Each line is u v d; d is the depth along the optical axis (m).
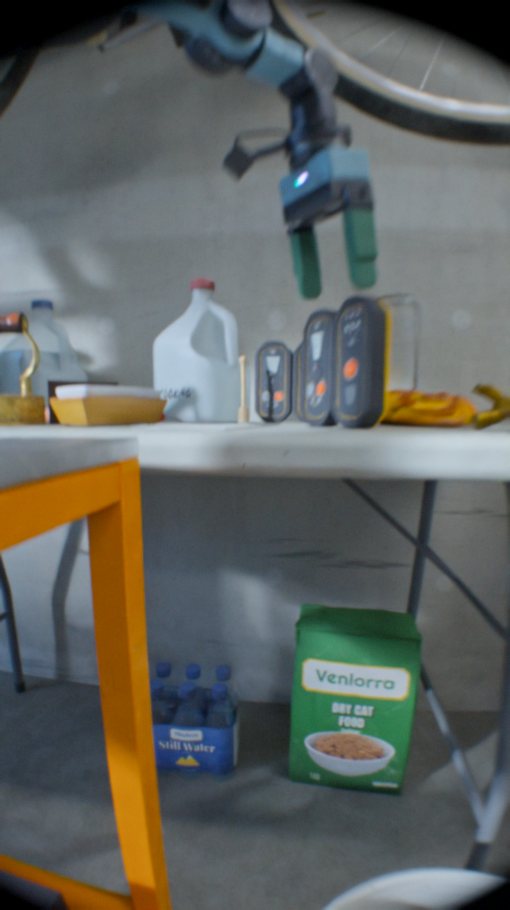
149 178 0.930
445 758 0.861
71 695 1.085
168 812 0.741
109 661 0.327
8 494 0.191
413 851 0.643
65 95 0.921
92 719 0.997
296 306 0.932
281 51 0.332
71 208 0.962
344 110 0.854
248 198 0.910
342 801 0.766
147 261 0.958
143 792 0.344
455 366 0.907
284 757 0.888
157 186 0.930
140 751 0.338
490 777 0.794
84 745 0.907
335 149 0.362
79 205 0.958
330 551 1.001
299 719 0.790
